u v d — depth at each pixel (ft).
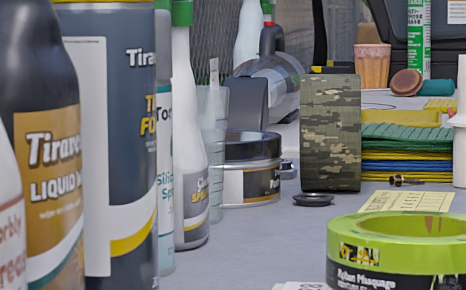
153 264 2.319
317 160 3.597
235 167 3.425
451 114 6.090
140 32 2.241
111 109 2.222
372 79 8.189
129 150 2.246
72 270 1.984
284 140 5.174
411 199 3.563
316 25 9.212
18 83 1.839
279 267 2.660
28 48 1.875
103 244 2.248
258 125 5.090
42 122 1.871
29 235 1.866
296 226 3.154
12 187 1.591
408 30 8.120
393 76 8.419
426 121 5.676
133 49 2.231
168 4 2.740
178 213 2.814
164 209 2.572
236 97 5.158
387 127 4.124
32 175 1.861
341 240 2.382
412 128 4.225
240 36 6.489
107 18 2.202
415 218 2.594
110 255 2.252
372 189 3.778
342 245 2.379
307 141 3.580
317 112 3.585
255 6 6.538
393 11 8.240
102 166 2.231
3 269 1.543
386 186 3.838
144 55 2.254
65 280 1.954
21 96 1.840
